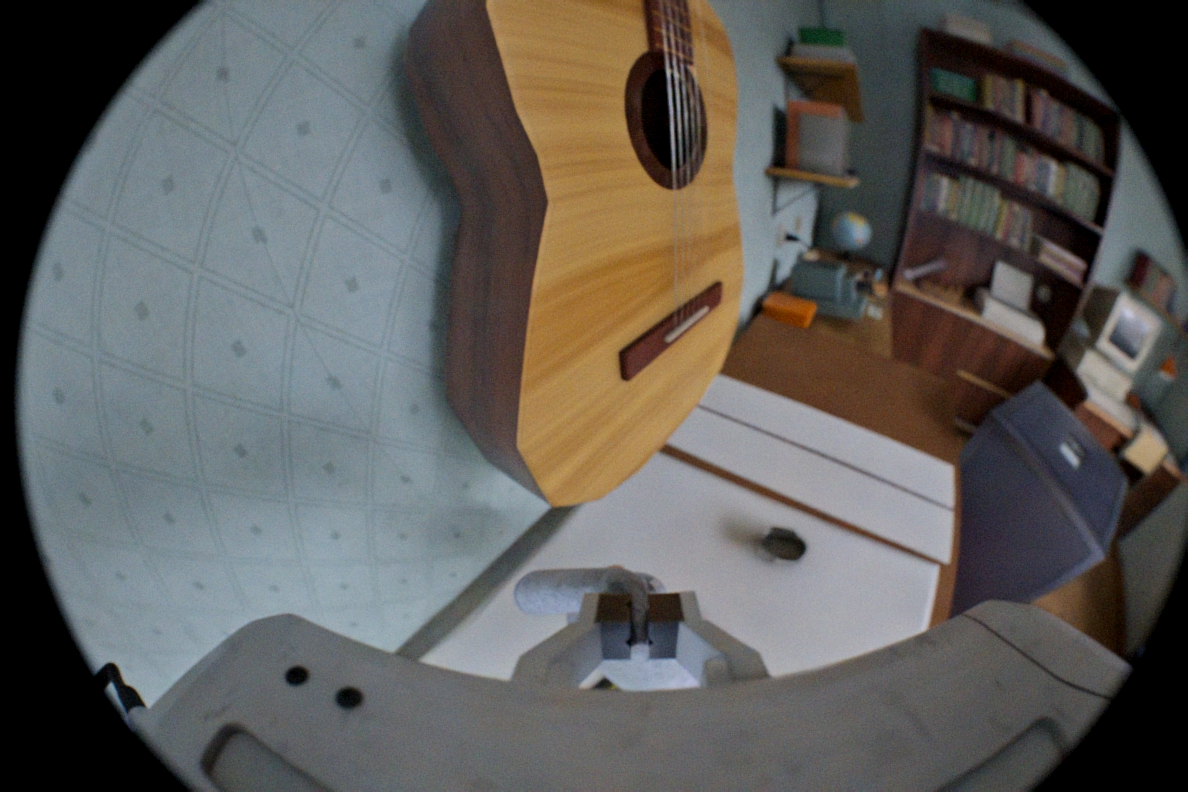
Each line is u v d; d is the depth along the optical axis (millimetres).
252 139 79
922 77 551
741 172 568
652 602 88
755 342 779
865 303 880
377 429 236
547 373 191
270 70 58
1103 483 205
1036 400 422
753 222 719
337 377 195
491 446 242
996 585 367
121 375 59
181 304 87
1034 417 388
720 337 407
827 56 455
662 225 220
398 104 136
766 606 338
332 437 204
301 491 190
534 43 87
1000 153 541
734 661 58
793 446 527
